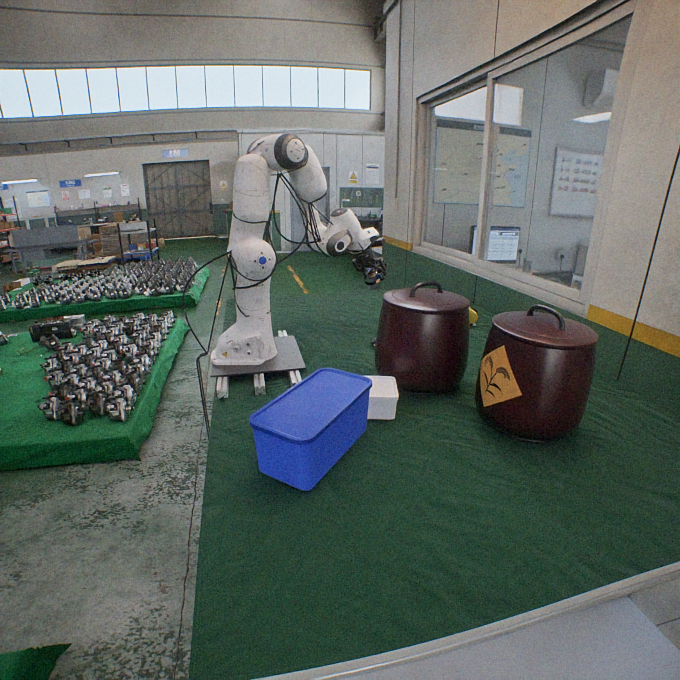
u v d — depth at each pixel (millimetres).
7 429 2123
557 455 825
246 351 1234
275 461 748
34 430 2127
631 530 611
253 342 1225
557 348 762
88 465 2073
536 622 535
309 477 734
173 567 1483
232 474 796
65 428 2160
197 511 1789
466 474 785
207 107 12297
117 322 3696
